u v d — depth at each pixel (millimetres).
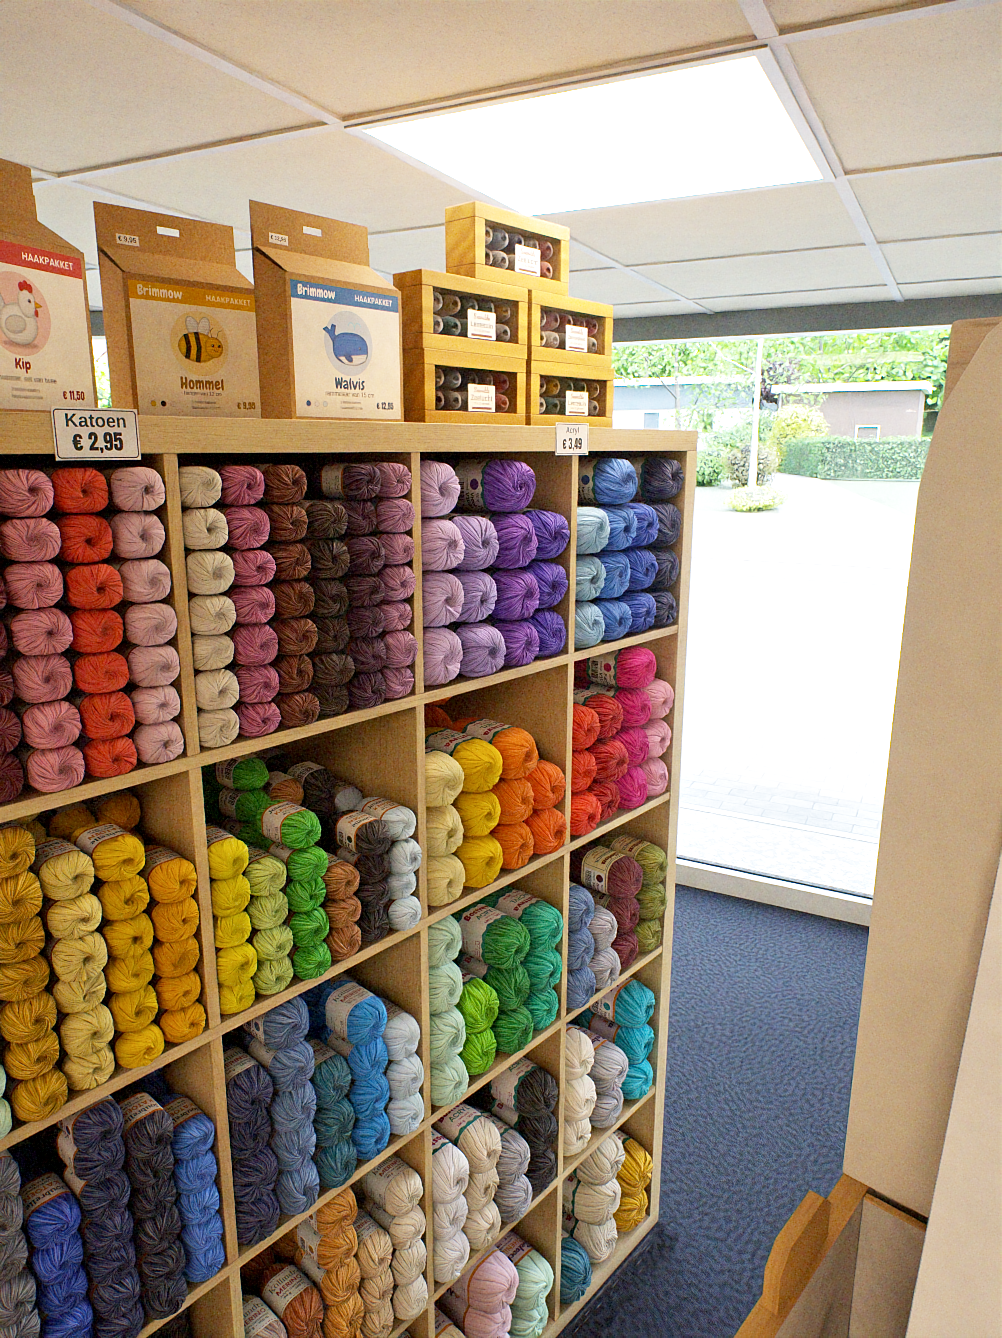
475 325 1398
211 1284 1161
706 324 3268
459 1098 1461
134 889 985
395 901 1317
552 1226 1797
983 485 209
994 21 1024
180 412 1226
